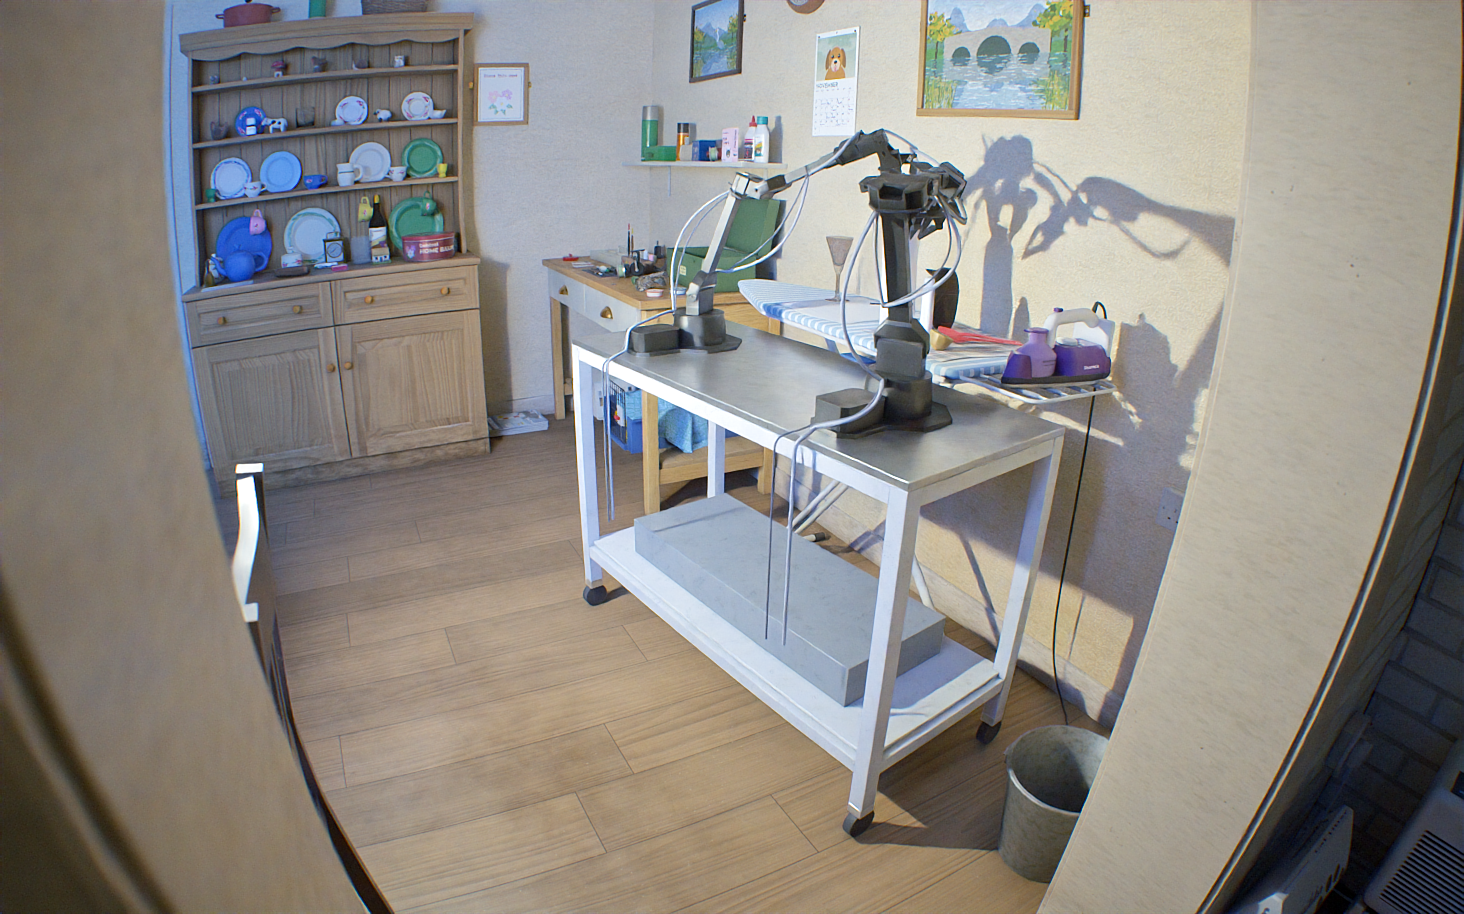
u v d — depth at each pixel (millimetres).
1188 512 848
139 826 141
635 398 3082
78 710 126
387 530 2588
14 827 102
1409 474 598
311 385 2777
